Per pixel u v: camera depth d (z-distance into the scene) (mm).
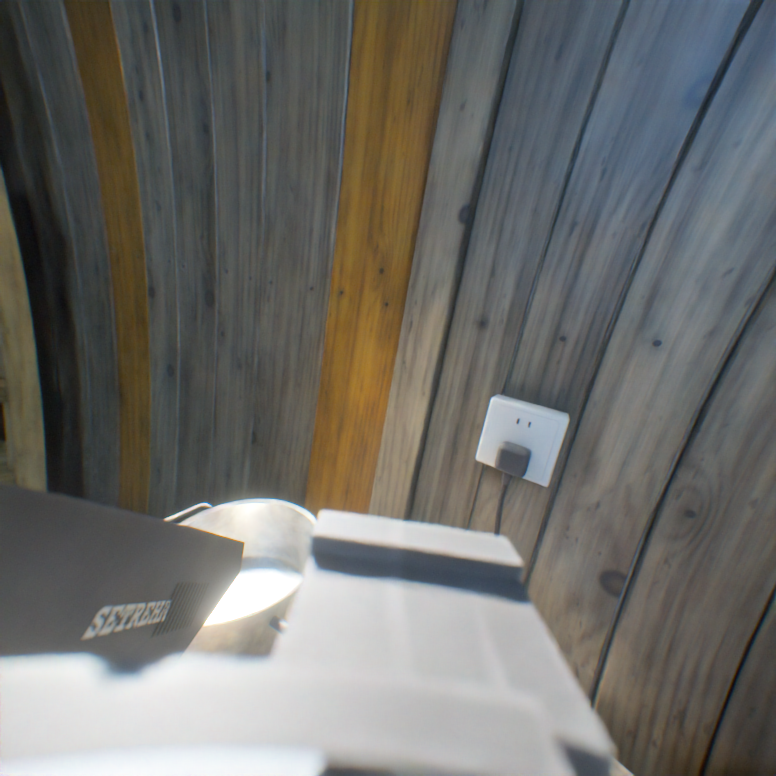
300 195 528
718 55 305
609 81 335
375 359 505
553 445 365
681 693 379
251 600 390
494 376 420
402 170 443
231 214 609
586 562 400
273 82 522
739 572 340
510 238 390
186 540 78
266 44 518
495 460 377
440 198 404
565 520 404
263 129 545
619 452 367
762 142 299
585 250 356
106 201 786
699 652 365
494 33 360
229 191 602
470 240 412
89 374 960
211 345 697
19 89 850
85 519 50
